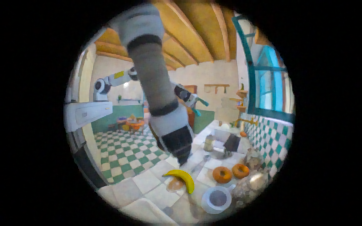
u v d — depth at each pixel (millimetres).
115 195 85
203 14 485
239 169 235
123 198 89
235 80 1699
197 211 88
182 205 114
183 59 2265
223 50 1368
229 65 1723
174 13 525
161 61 75
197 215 73
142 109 3083
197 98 354
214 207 69
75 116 73
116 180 531
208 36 1026
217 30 780
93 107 165
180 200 134
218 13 355
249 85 260
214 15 448
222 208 59
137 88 2716
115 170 692
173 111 98
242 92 890
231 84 1801
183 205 114
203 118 2503
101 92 282
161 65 76
